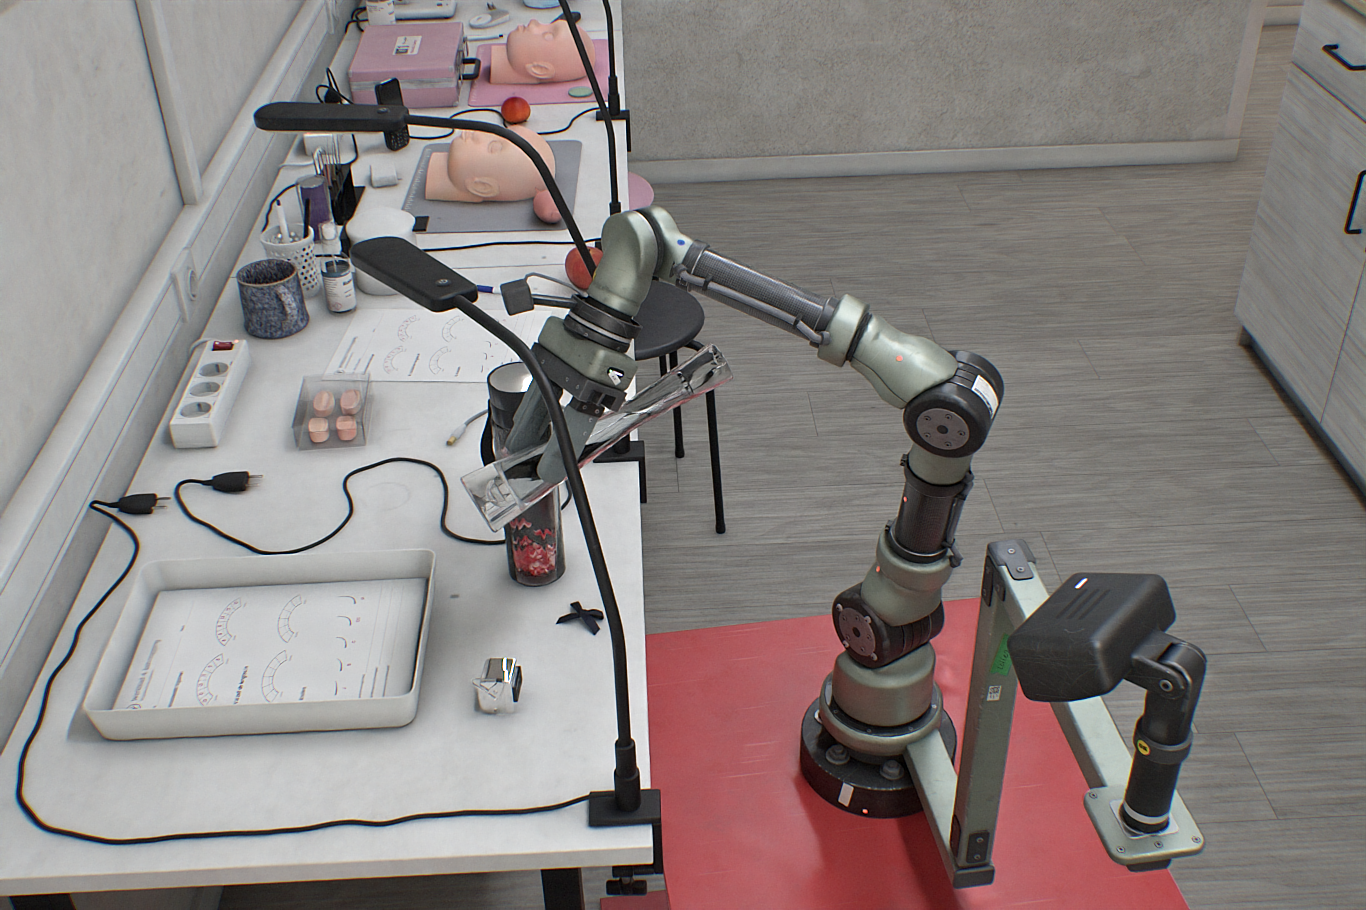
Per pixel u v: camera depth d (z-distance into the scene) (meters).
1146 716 0.870
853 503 2.970
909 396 1.217
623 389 1.269
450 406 1.933
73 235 1.739
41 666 1.594
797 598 2.719
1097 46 4.203
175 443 1.853
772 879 1.460
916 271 3.844
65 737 1.427
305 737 1.420
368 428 1.891
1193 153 4.396
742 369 3.434
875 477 3.046
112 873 1.285
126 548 1.685
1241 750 2.368
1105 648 0.831
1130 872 1.457
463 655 1.515
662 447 3.161
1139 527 2.880
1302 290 3.082
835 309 1.218
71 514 1.602
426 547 1.673
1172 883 1.444
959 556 1.358
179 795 1.360
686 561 2.821
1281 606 2.668
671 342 2.628
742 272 1.239
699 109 4.259
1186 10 4.154
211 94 2.341
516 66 2.963
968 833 1.327
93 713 1.388
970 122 4.320
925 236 4.022
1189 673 0.837
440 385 1.979
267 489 1.779
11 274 1.562
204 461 1.835
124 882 1.292
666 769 1.589
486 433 1.567
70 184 1.737
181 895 2.023
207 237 2.157
